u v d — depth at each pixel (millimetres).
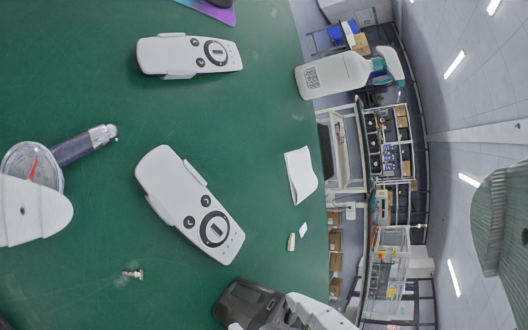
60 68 72
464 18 930
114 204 119
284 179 337
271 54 340
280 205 320
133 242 128
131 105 136
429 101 4080
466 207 2151
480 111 1432
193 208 164
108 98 116
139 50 121
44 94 64
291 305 81
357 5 4349
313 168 450
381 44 6855
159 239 149
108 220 113
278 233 308
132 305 109
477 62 1124
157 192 137
